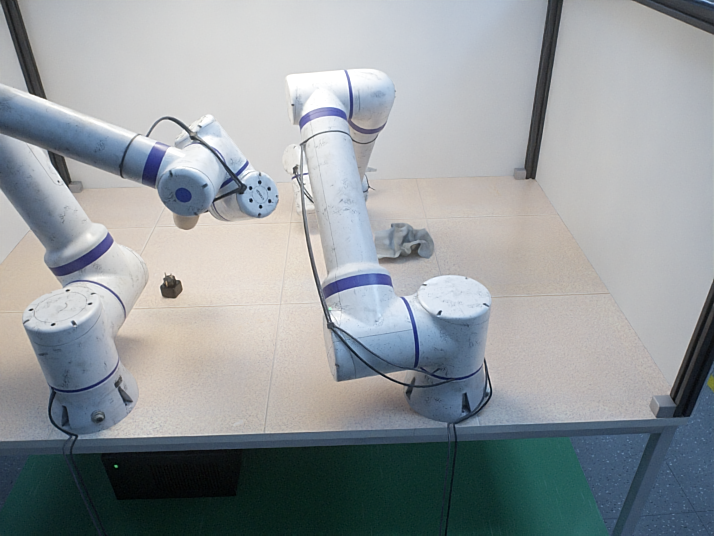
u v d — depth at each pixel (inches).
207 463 70.96
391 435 52.72
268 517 72.10
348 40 82.94
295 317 65.71
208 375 58.31
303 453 80.06
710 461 88.24
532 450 79.67
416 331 47.85
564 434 53.90
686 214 52.23
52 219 51.19
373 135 62.28
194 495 74.29
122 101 86.77
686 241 52.37
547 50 82.86
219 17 80.79
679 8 49.96
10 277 73.48
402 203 87.85
